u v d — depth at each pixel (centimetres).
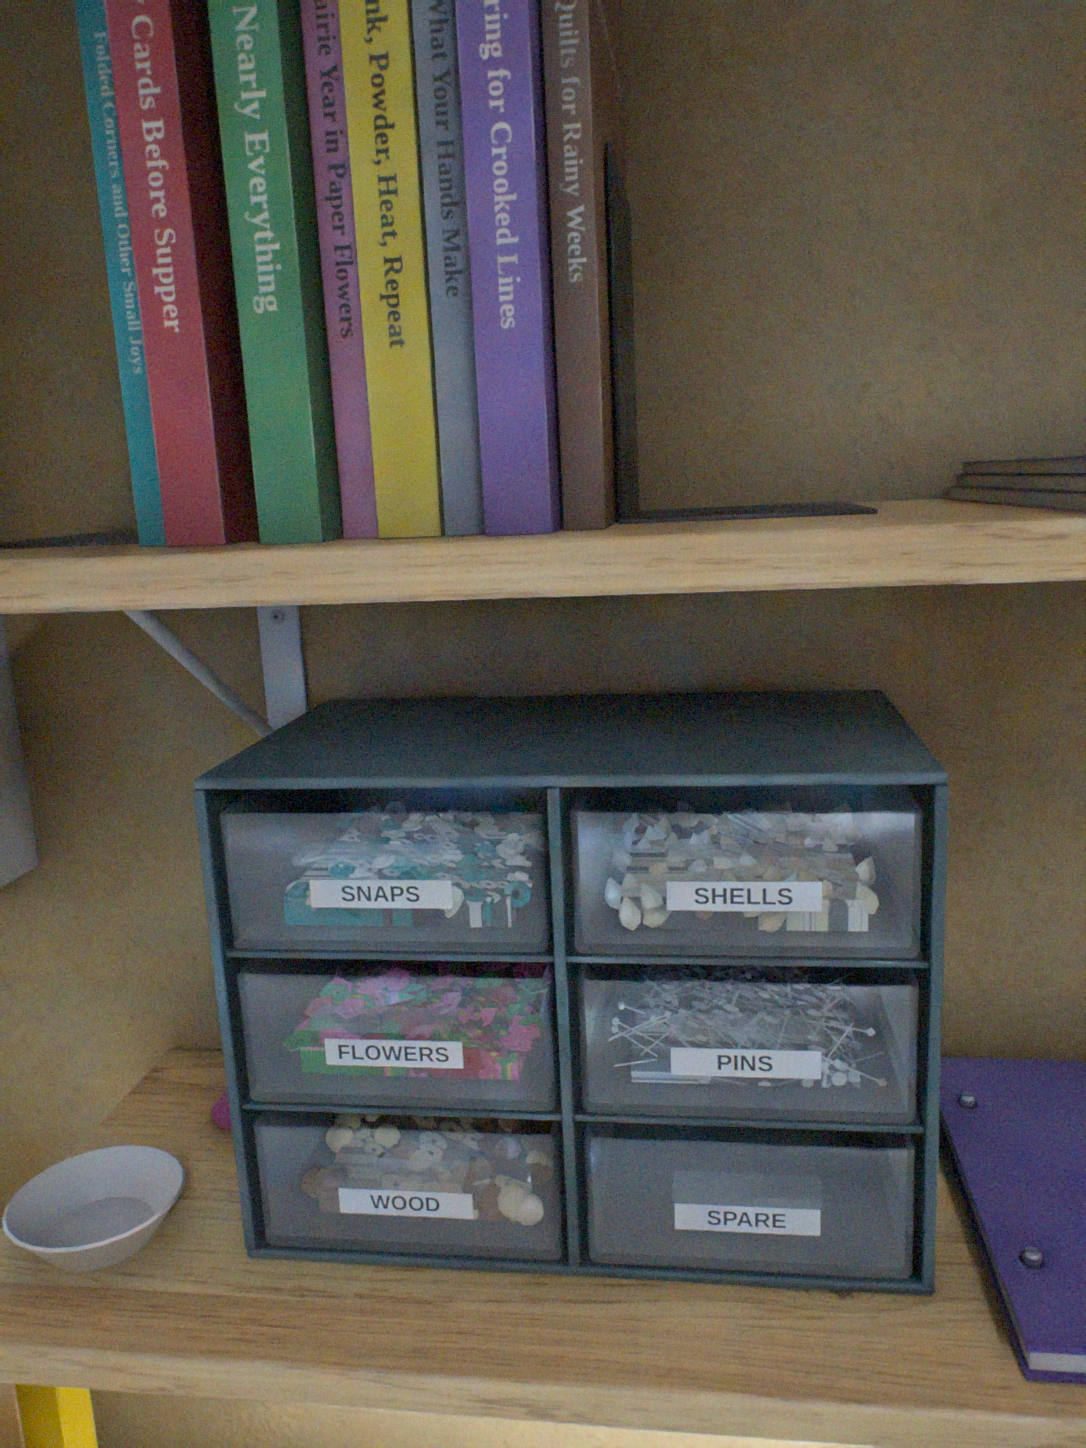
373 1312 47.7
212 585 38.5
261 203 39.0
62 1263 50.3
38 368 63.4
